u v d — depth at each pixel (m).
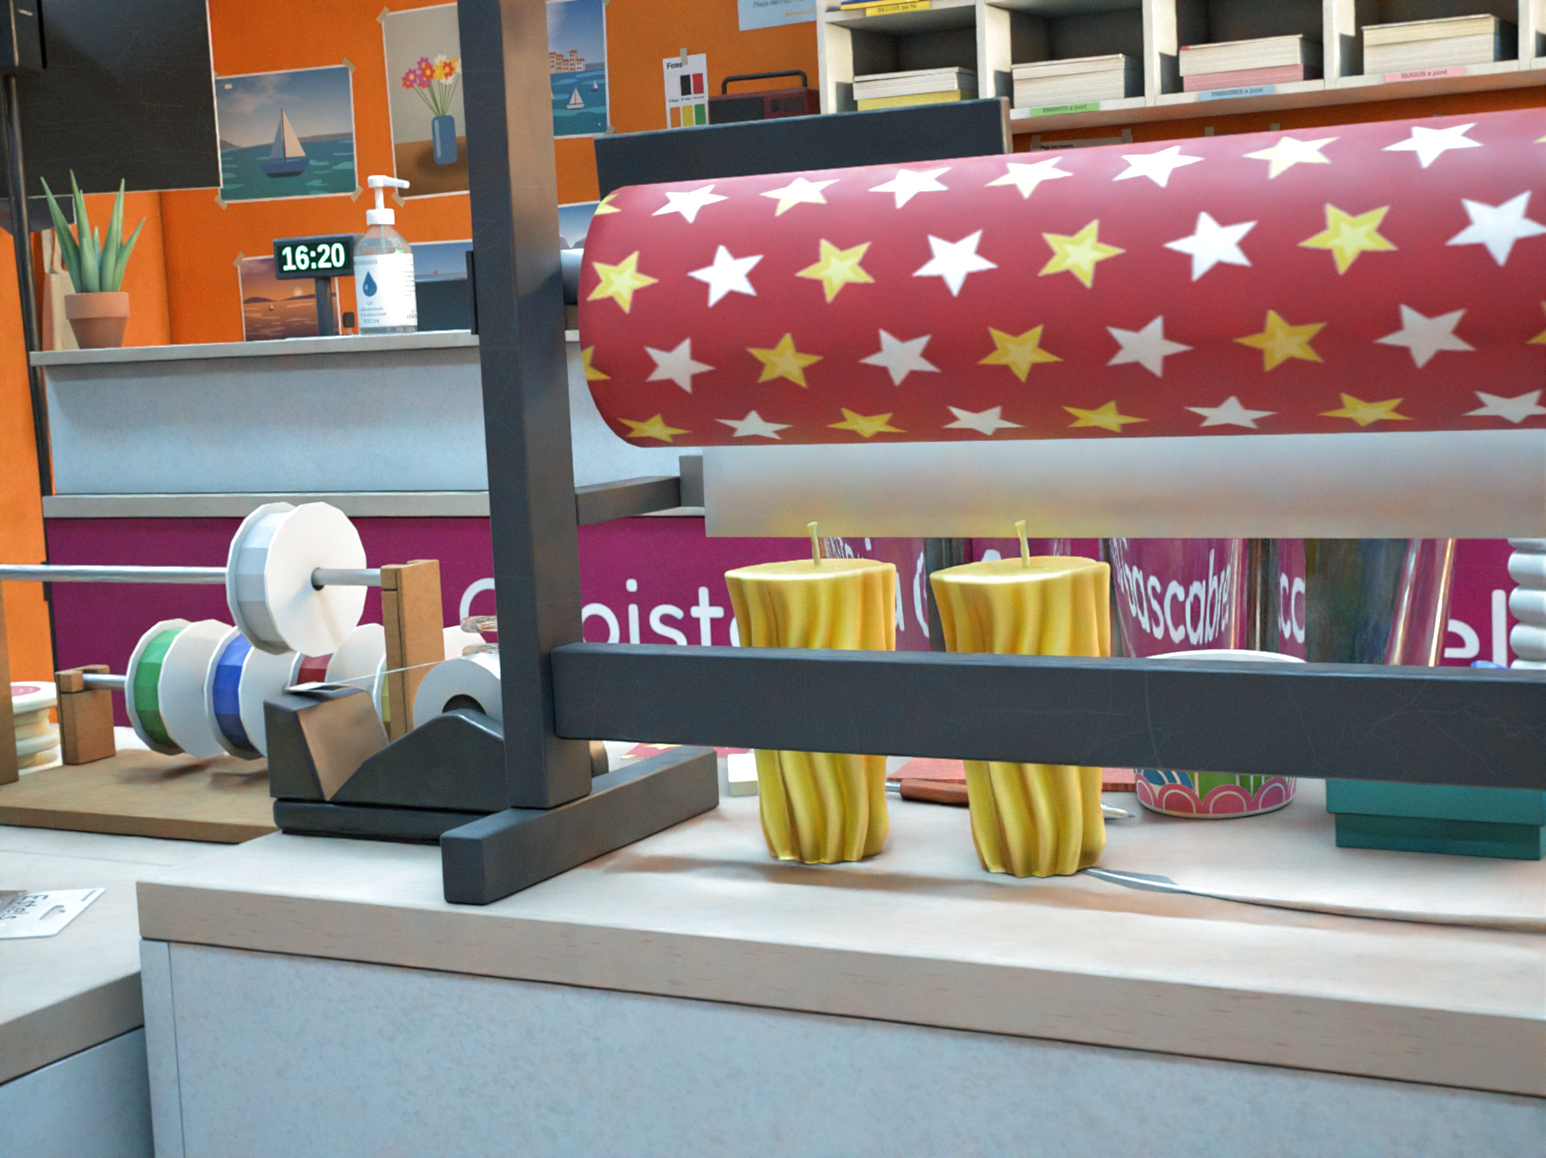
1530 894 0.898
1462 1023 0.762
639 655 0.973
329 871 1.035
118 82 3.520
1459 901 0.892
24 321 3.409
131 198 5.548
